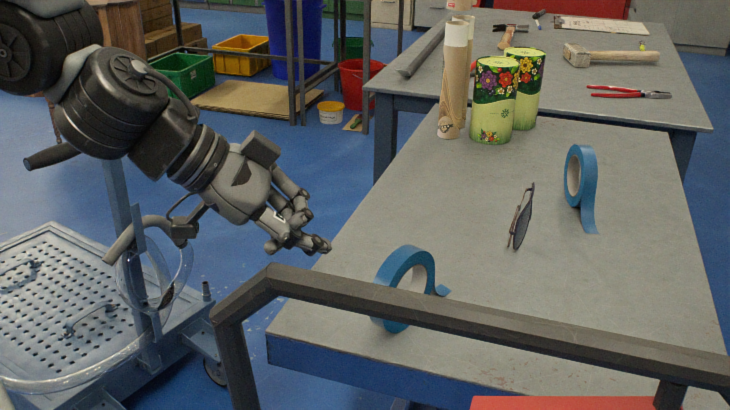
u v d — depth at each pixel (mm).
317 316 718
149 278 1842
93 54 487
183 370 1757
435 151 1159
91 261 1925
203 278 2163
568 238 884
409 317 432
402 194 999
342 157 3117
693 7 5049
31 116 3591
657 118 1347
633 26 2211
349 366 676
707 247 2397
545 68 1691
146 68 502
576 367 648
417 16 5606
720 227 2540
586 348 398
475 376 635
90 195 2708
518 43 1949
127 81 492
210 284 2131
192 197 2706
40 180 2835
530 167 1101
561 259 834
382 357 658
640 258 839
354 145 3259
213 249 2332
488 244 866
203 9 6567
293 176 2911
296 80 4277
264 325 1941
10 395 1467
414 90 1492
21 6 454
